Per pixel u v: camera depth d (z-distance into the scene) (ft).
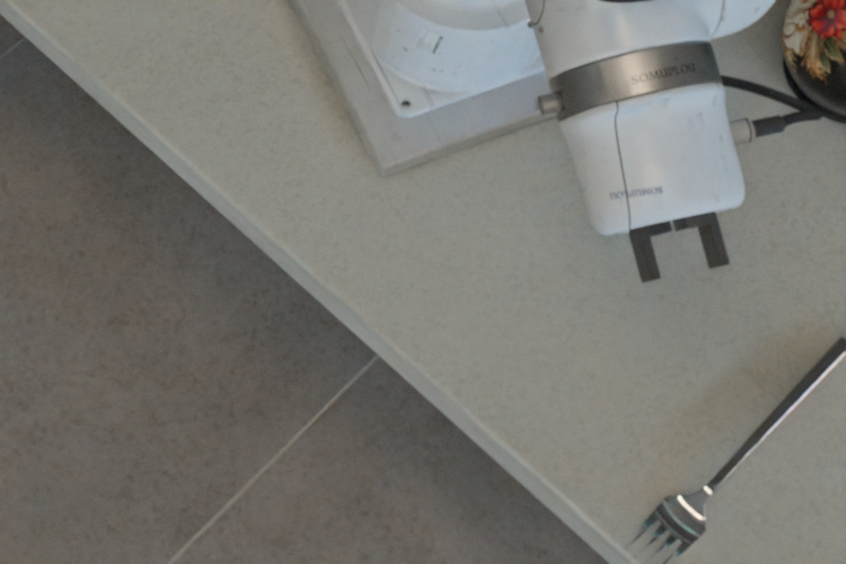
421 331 3.488
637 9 2.749
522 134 3.720
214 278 6.238
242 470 5.880
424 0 3.538
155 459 5.896
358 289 3.533
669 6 2.761
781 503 3.319
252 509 5.813
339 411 5.991
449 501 5.836
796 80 3.704
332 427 5.961
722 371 3.453
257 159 3.681
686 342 3.484
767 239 3.602
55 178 6.433
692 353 3.472
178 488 5.846
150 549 5.741
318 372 6.062
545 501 3.383
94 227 6.334
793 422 3.402
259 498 5.832
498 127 3.675
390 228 3.603
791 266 3.572
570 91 2.794
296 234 3.593
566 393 3.426
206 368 6.064
